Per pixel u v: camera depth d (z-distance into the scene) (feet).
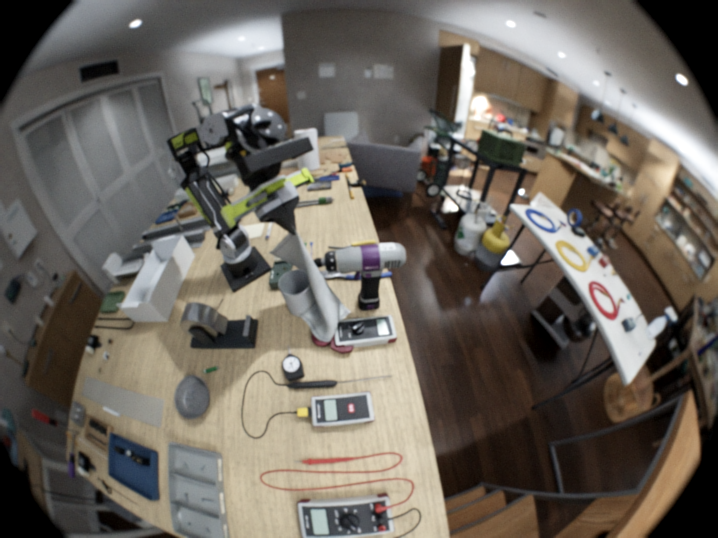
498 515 1.103
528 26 2.731
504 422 3.043
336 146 5.004
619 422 1.998
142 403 1.138
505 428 2.956
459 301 5.026
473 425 3.120
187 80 6.401
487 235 5.110
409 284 5.404
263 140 0.875
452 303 4.995
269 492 0.894
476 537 0.961
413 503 0.857
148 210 6.049
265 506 0.815
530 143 10.148
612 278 2.279
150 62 3.463
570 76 5.201
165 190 7.041
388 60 6.952
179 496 0.692
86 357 1.241
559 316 3.747
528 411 3.079
